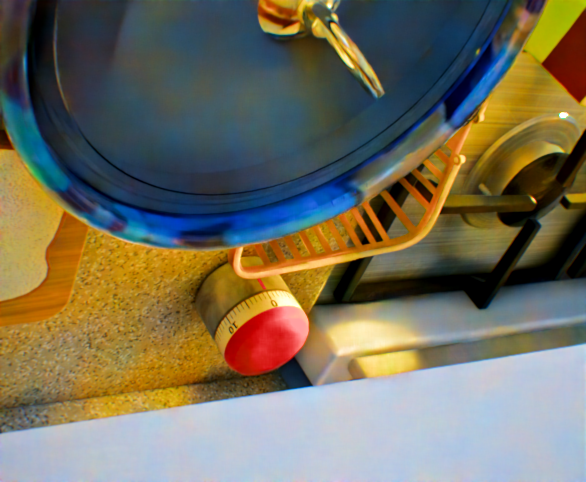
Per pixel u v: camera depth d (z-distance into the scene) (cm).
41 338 68.9
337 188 39.4
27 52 28.0
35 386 72.1
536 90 78.6
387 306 87.4
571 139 84.9
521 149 82.7
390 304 87.7
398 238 66.3
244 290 70.9
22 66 28.0
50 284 63.0
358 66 29.5
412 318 87.5
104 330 71.5
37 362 70.4
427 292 89.1
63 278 63.2
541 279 97.6
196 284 72.8
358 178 39.5
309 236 75.2
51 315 65.0
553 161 81.8
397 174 39.3
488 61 38.2
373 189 39.3
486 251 91.4
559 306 97.8
